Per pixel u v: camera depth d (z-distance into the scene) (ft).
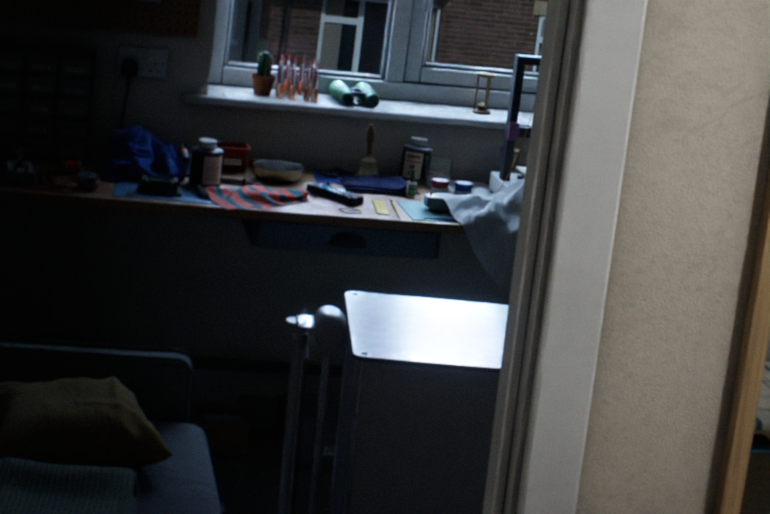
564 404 5.507
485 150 17.297
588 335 5.481
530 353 5.498
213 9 16.212
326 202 15.344
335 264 17.091
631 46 5.321
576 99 5.312
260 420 16.458
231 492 15.028
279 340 17.084
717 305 5.652
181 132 16.367
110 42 15.985
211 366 16.658
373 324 10.706
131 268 16.494
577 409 5.524
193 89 16.316
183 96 16.198
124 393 11.836
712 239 5.597
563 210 5.371
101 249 16.367
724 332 5.680
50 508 9.977
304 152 16.765
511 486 5.590
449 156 17.202
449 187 16.772
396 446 10.238
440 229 15.206
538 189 5.459
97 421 11.274
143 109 16.212
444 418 10.259
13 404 11.399
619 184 5.406
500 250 15.310
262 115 16.567
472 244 15.283
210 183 15.225
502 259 15.317
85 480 10.380
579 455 5.561
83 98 15.463
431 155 16.818
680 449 5.725
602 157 5.369
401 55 17.526
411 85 17.622
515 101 16.305
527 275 5.509
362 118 16.863
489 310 11.418
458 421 10.279
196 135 16.416
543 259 5.443
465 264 17.486
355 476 10.228
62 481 10.318
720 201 5.577
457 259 17.451
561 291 5.423
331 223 14.907
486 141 17.280
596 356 5.513
